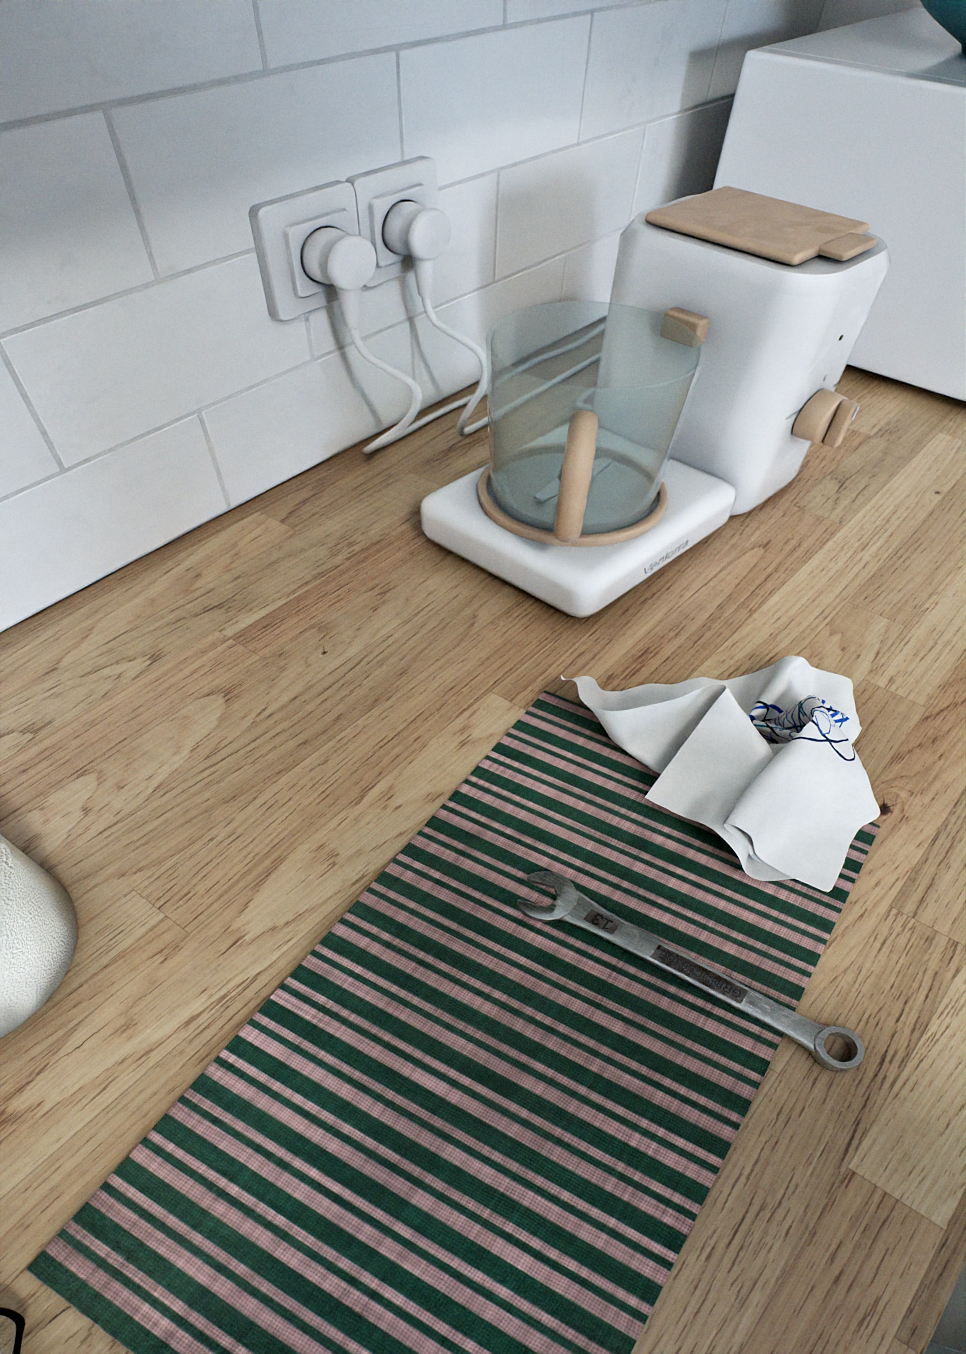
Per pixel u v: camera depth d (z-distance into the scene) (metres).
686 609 0.574
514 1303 0.311
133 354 0.490
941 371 0.745
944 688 0.532
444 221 0.555
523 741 0.492
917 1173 0.345
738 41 0.745
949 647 0.557
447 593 0.578
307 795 0.465
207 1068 0.365
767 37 0.775
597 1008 0.388
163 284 0.477
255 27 0.424
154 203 0.443
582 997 0.391
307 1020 0.381
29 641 0.538
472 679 0.526
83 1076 0.363
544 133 0.633
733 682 0.527
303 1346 0.300
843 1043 0.381
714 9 0.691
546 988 0.394
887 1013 0.391
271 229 0.496
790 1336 0.307
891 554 0.621
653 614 0.570
